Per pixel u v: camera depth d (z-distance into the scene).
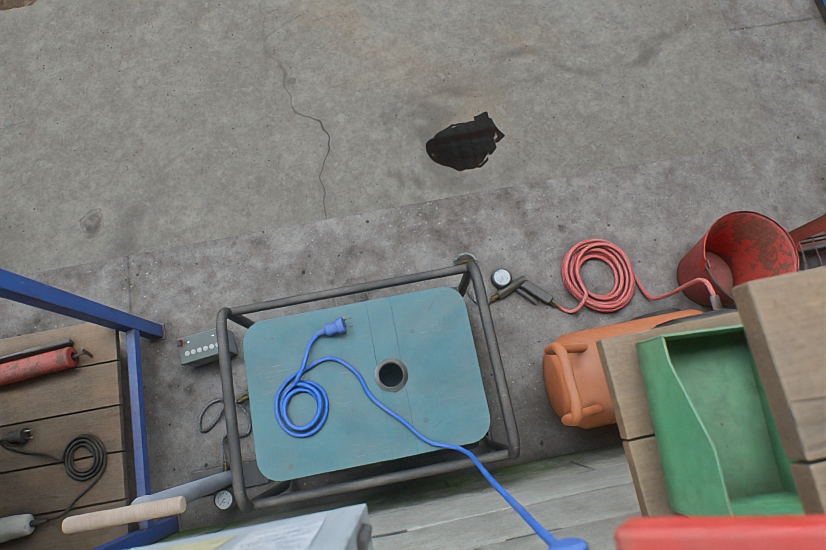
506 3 1.912
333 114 1.799
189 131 1.782
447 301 1.205
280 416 1.140
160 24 1.889
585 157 1.761
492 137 1.778
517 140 1.776
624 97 1.818
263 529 0.407
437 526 0.939
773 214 1.718
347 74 1.837
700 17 1.902
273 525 0.417
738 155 1.770
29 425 1.356
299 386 1.158
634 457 0.600
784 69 1.855
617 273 1.656
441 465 1.139
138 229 1.696
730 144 1.779
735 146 1.778
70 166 1.750
